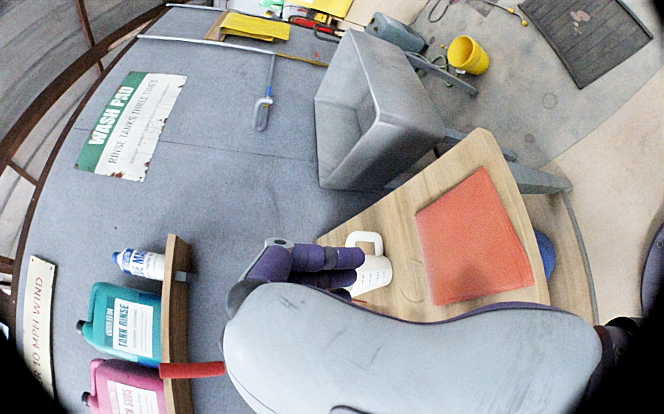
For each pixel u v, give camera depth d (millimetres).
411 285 294
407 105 577
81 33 1060
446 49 1294
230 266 601
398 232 353
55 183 436
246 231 683
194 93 904
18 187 702
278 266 83
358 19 2845
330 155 936
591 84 437
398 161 690
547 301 119
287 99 1091
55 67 910
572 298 301
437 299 218
